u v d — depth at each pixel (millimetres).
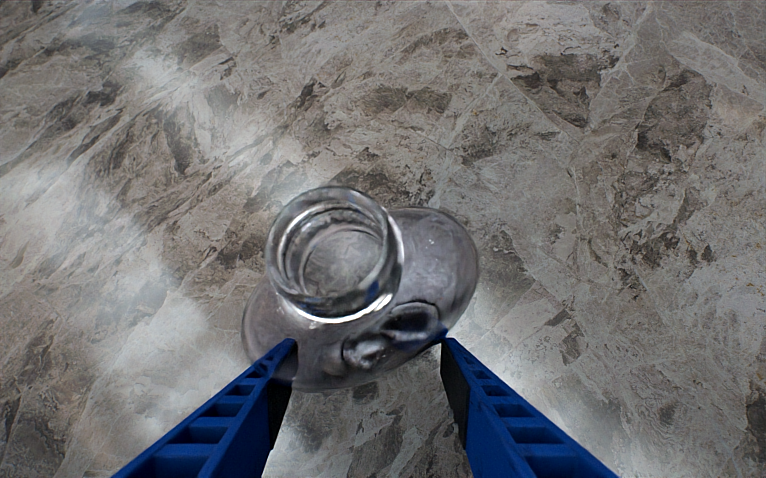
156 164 276
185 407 197
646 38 266
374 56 295
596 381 177
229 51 322
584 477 66
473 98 263
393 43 299
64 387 211
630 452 164
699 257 196
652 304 189
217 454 66
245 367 202
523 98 257
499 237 215
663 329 183
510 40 283
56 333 226
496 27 291
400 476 171
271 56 311
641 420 168
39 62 352
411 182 239
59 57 352
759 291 185
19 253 257
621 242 204
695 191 212
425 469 171
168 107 301
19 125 316
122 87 320
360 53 299
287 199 246
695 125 230
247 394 93
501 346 190
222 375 202
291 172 256
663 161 222
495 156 239
